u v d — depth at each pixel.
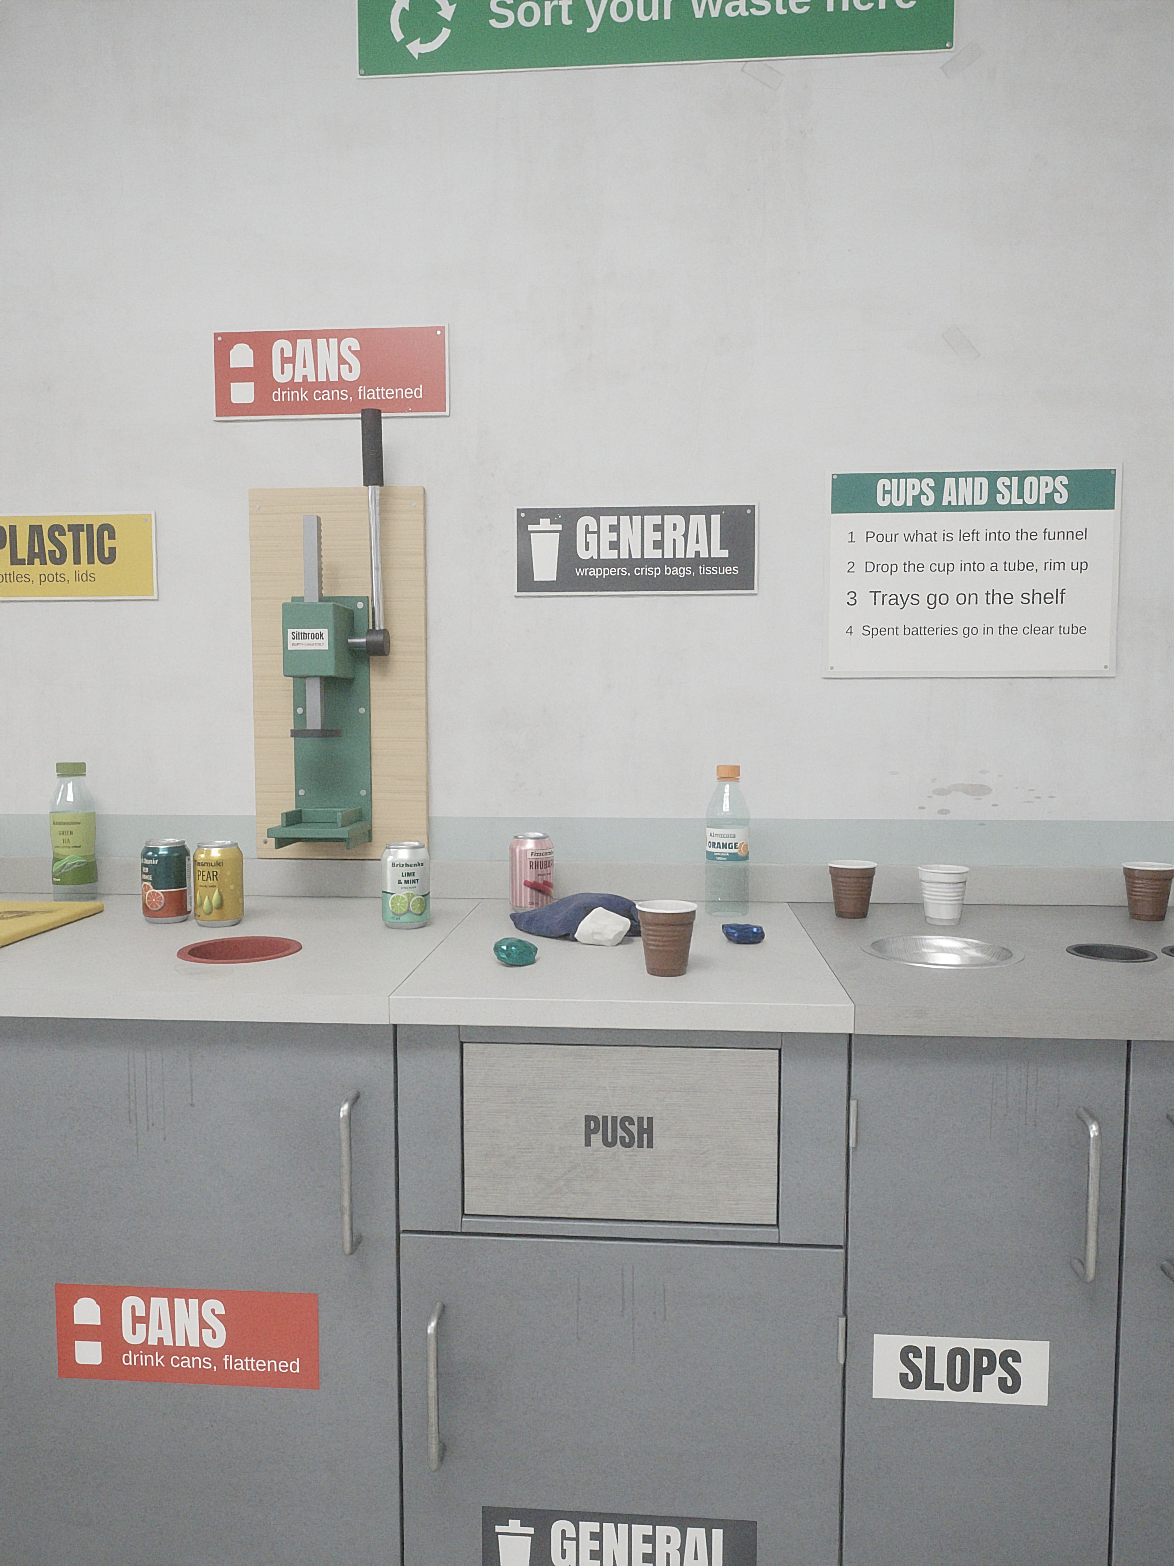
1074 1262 1.125
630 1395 1.178
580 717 1.727
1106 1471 1.144
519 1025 1.131
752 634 1.698
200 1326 1.209
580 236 1.673
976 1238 1.136
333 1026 1.172
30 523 1.765
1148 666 1.656
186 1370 1.214
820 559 1.681
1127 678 1.660
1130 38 1.593
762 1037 1.138
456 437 1.709
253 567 1.729
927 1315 1.146
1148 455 1.634
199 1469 1.222
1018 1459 1.150
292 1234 1.193
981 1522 1.159
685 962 1.227
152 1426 1.223
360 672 1.720
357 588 1.719
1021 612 1.659
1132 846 1.678
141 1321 1.214
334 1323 1.197
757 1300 1.159
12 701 1.796
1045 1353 1.139
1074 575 1.649
